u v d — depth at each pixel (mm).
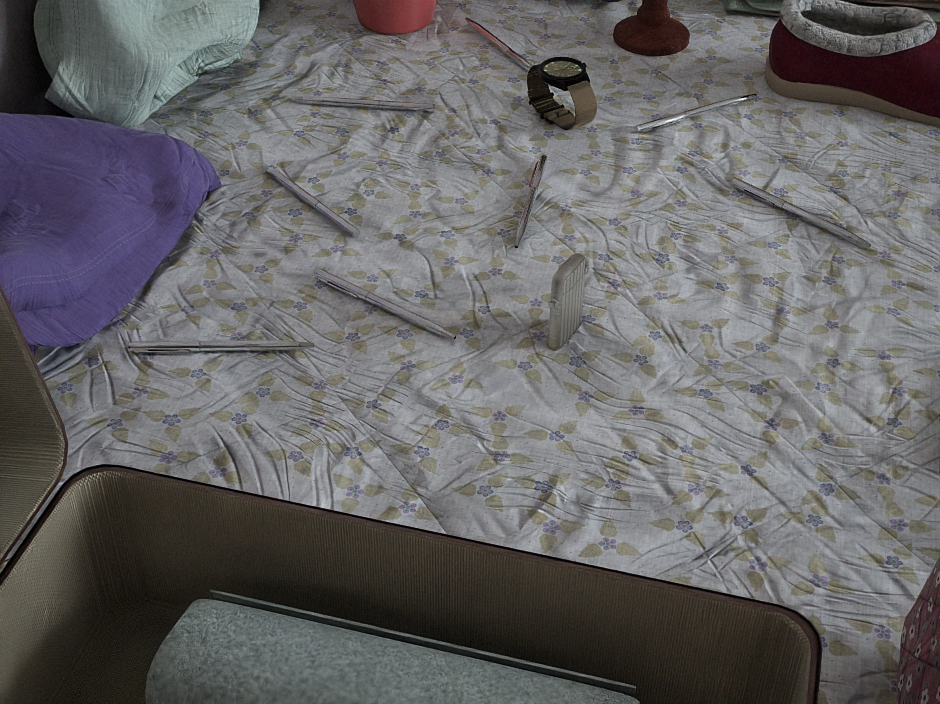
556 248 1099
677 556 852
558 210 1140
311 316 1031
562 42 1367
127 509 757
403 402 959
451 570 716
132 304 1038
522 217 1118
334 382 974
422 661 689
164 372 978
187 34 1204
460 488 898
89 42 1184
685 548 857
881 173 1188
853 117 1259
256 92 1284
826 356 1000
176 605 802
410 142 1221
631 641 713
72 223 1030
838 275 1076
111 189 1078
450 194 1157
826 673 784
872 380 980
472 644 751
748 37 1375
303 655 686
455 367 989
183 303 1040
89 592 775
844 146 1221
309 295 1051
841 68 1248
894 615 817
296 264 1081
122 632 793
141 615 803
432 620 747
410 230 1117
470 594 724
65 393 961
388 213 1135
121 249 1043
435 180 1173
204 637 694
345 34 1376
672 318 1032
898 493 896
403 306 1042
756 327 1025
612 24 1397
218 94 1281
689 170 1189
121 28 1174
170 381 971
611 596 695
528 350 1004
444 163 1193
